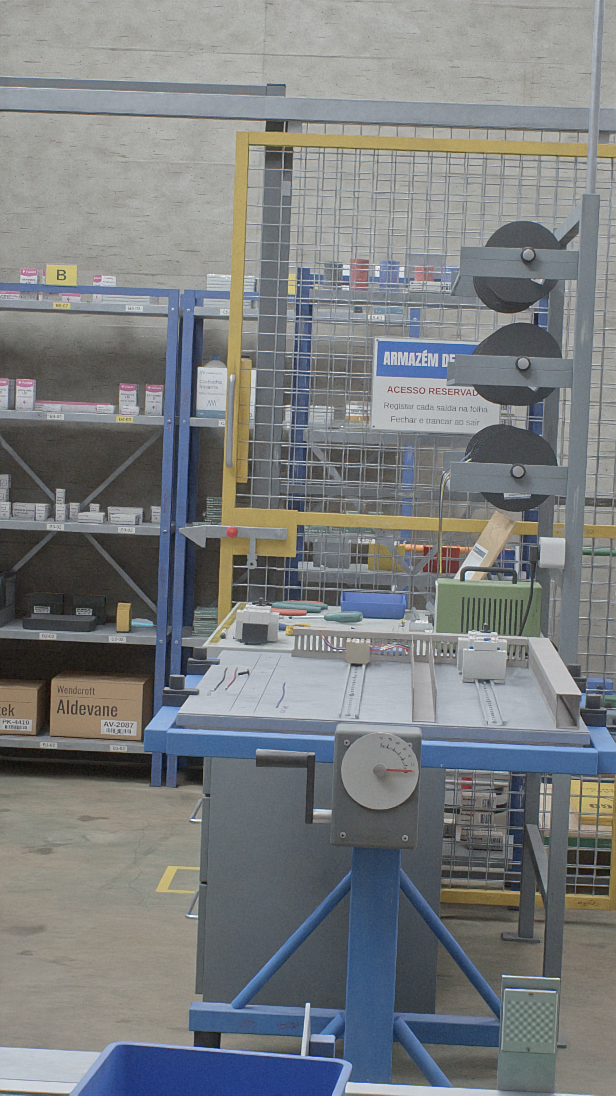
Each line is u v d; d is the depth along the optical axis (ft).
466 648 14.103
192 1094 5.893
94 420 25.342
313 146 19.201
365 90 26.481
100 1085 5.725
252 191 26.627
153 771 25.587
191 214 26.680
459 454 18.774
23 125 26.695
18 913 19.228
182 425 25.287
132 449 26.914
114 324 26.816
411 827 11.226
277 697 12.695
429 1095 6.472
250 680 13.393
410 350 19.310
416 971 15.889
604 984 17.663
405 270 19.280
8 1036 15.603
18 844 22.097
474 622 15.840
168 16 26.525
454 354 19.295
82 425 26.921
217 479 26.893
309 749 11.701
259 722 11.930
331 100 19.118
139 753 27.176
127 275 26.767
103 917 19.208
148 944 18.341
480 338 26.629
